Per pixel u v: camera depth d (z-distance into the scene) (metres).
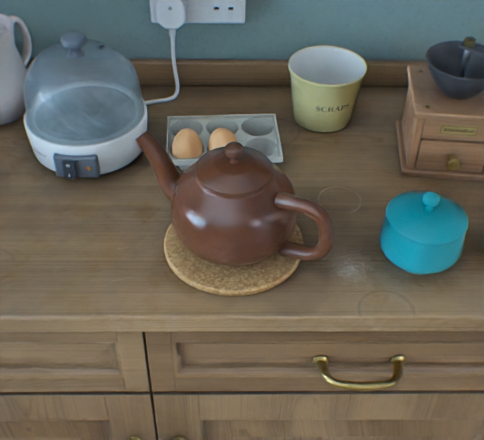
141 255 0.897
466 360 0.922
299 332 0.877
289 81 1.189
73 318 0.823
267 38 1.175
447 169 1.013
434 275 0.879
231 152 0.800
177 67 1.168
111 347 0.905
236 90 1.186
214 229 0.801
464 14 1.151
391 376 0.943
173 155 1.008
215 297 0.847
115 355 0.912
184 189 0.829
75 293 0.849
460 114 0.949
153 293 0.850
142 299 0.843
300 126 1.112
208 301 0.842
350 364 0.932
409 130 1.020
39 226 0.934
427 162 1.008
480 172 1.011
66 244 0.910
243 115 1.073
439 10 1.146
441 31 1.171
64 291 0.851
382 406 0.990
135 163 1.036
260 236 0.808
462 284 0.868
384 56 1.201
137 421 1.007
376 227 0.942
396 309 0.837
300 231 0.934
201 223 0.805
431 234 0.823
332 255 0.902
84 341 0.884
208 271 0.865
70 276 0.869
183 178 0.845
